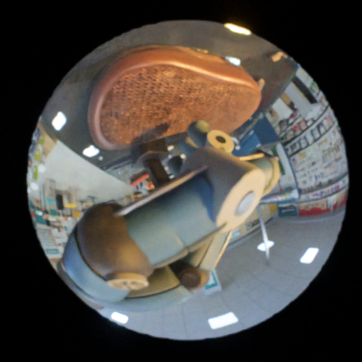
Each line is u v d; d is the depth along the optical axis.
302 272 0.857
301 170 3.786
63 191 2.053
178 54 0.071
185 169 0.057
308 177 3.371
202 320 1.095
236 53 0.101
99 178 2.648
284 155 1.755
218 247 0.067
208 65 0.092
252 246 4.803
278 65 0.088
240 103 0.141
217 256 0.066
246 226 5.978
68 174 1.652
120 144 0.154
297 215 4.453
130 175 0.549
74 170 1.700
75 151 0.208
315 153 1.579
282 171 1.800
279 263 2.319
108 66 0.057
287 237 3.537
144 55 0.055
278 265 2.277
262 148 1.709
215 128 0.199
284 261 2.234
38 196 0.842
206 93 0.114
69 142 0.168
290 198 1.728
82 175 2.059
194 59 0.081
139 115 0.115
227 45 0.080
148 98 0.097
